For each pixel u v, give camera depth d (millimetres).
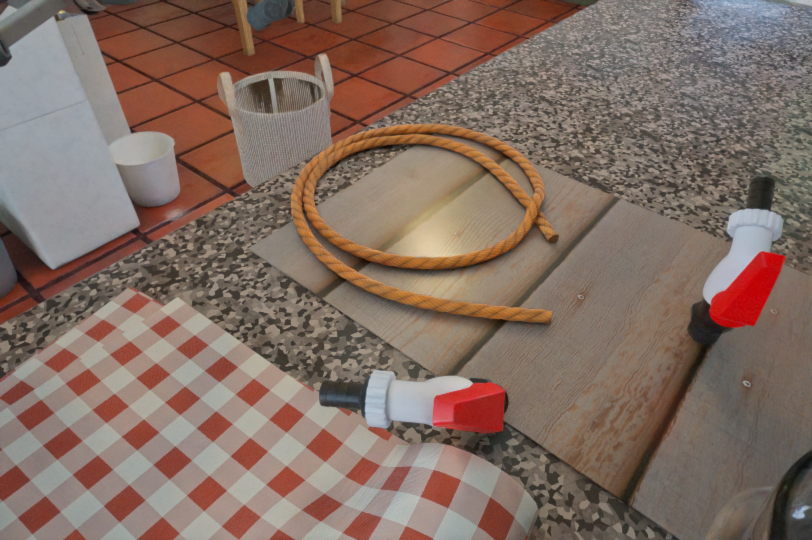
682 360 365
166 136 1954
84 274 1702
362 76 2813
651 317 393
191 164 2174
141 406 326
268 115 1805
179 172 2131
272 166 1941
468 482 257
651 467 309
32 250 1744
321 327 383
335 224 466
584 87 678
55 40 1421
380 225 466
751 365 363
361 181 515
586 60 741
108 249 1790
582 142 579
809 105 652
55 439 309
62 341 363
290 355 364
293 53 3019
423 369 358
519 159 533
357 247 429
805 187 523
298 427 316
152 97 2598
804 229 475
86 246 1749
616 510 292
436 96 653
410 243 449
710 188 519
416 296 391
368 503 270
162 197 1948
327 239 446
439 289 410
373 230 461
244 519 275
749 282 301
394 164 538
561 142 578
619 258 440
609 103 647
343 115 2506
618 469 307
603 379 353
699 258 442
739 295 309
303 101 2131
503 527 251
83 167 1627
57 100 1489
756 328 387
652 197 506
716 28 843
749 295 306
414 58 2997
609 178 529
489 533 246
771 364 364
